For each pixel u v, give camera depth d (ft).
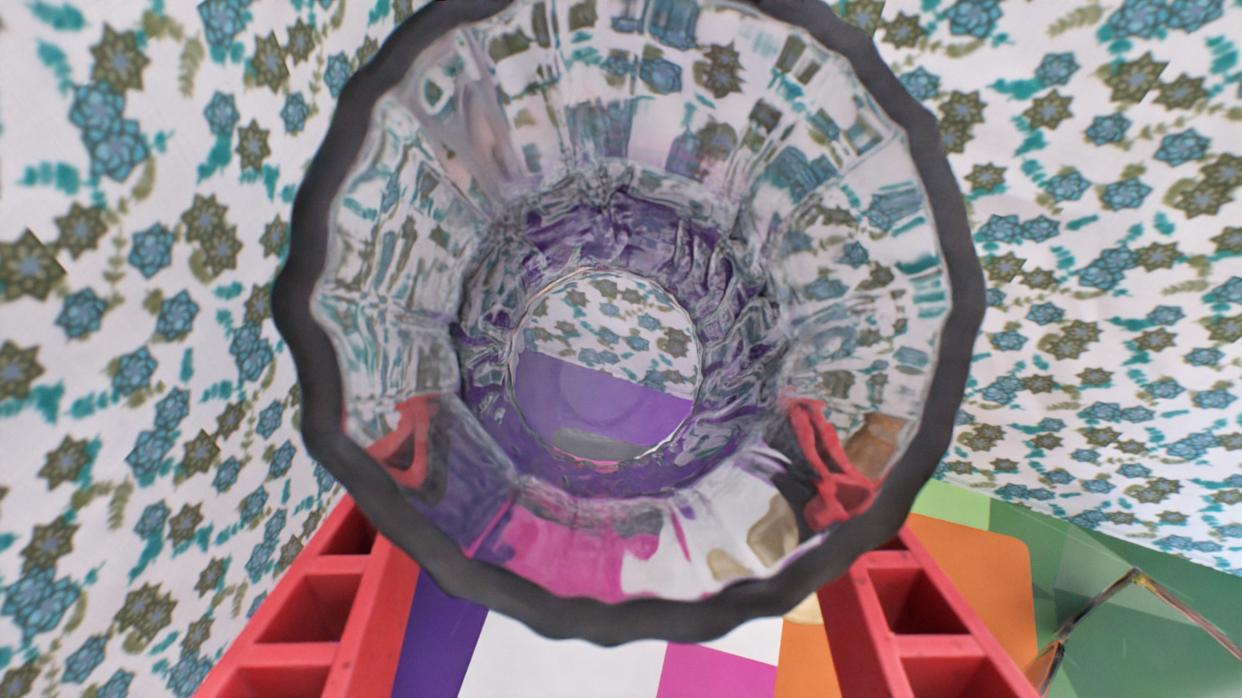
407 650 1.360
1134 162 0.941
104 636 0.817
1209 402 1.204
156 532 0.844
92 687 0.823
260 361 0.930
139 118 0.664
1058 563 1.530
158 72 0.668
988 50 0.895
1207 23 0.800
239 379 0.902
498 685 1.324
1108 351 1.191
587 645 1.372
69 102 0.599
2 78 0.547
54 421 0.674
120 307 0.705
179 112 0.702
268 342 0.934
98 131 0.630
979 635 0.295
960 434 1.481
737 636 1.397
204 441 0.875
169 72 0.679
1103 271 1.080
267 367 0.947
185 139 0.718
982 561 1.513
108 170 0.650
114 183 0.659
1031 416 1.370
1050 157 0.973
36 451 0.666
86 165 0.629
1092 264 1.077
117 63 0.628
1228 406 1.197
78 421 0.699
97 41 0.606
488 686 1.322
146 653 0.892
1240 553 1.476
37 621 0.724
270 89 0.806
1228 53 0.815
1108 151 0.941
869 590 0.311
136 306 0.722
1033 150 0.973
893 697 0.272
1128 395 1.250
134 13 0.630
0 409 0.622
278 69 0.809
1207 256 1.008
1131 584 1.512
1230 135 0.879
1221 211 0.953
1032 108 0.931
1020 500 1.586
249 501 0.998
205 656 1.010
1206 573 1.536
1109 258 1.060
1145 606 1.486
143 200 0.693
